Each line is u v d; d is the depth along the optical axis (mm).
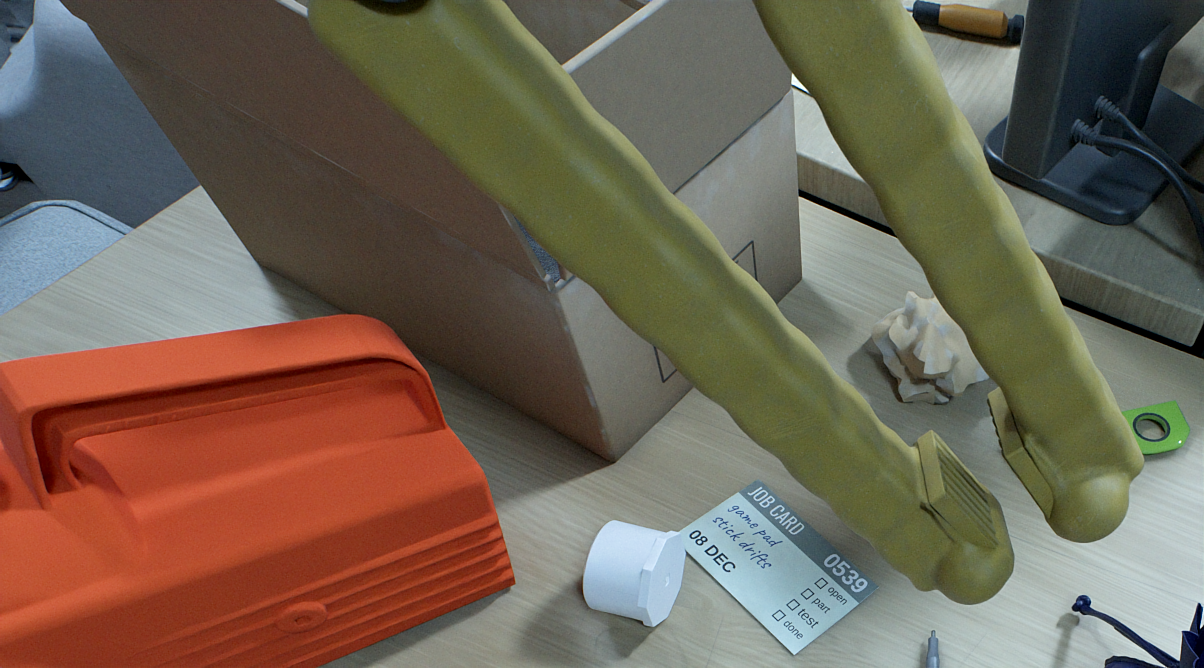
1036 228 588
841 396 258
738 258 493
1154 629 471
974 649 456
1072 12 463
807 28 186
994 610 467
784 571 465
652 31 352
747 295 234
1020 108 511
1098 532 272
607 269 214
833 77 192
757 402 241
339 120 364
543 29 525
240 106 405
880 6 185
